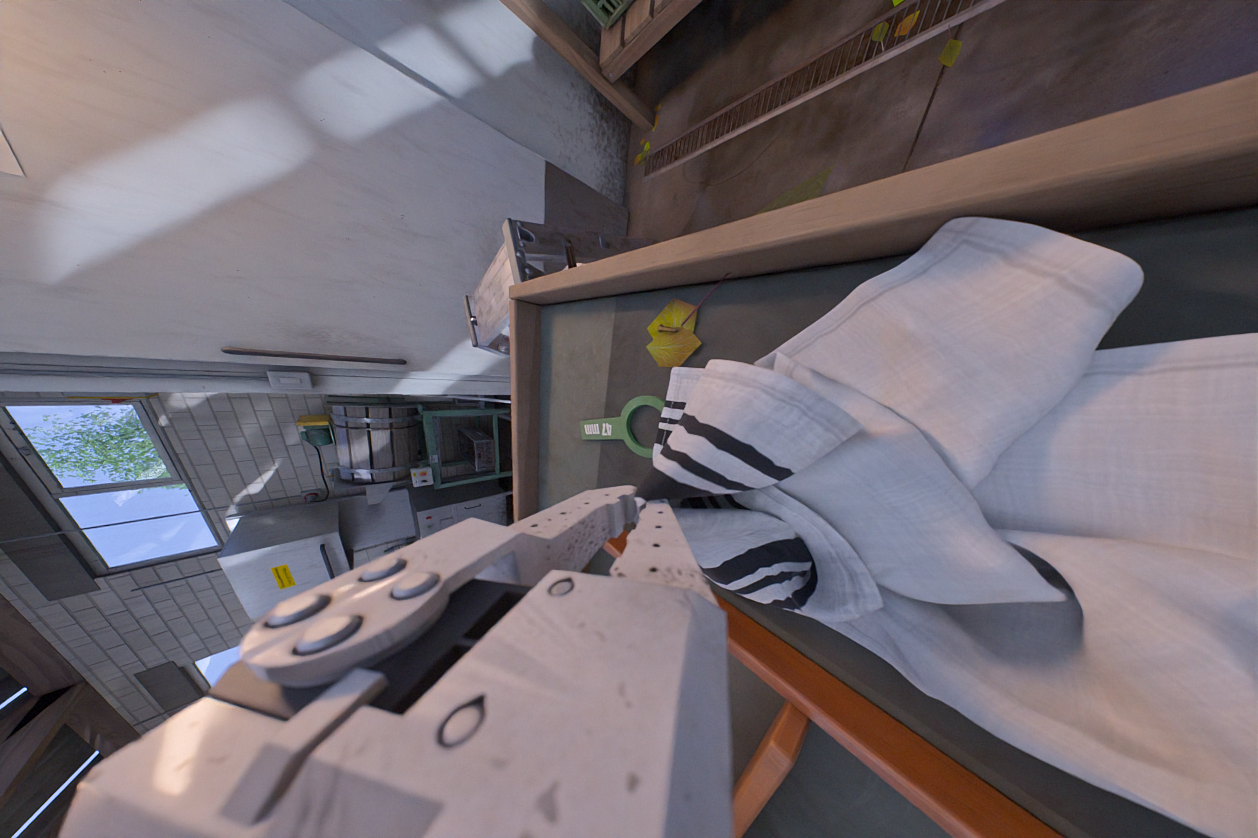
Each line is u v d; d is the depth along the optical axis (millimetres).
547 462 373
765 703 193
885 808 151
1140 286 75
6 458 1580
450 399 2466
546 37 902
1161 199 73
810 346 139
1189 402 75
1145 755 67
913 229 98
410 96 805
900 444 101
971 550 82
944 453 105
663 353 202
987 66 610
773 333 151
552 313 304
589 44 1075
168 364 744
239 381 829
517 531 63
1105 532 89
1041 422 95
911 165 709
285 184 726
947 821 109
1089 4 524
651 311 208
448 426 2960
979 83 621
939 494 90
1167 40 483
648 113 1161
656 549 70
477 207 988
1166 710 67
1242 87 56
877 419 114
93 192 584
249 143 674
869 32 722
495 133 949
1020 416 94
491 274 741
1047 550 79
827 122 808
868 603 104
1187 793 60
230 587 2330
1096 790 101
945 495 90
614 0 847
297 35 664
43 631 1834
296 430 2248
